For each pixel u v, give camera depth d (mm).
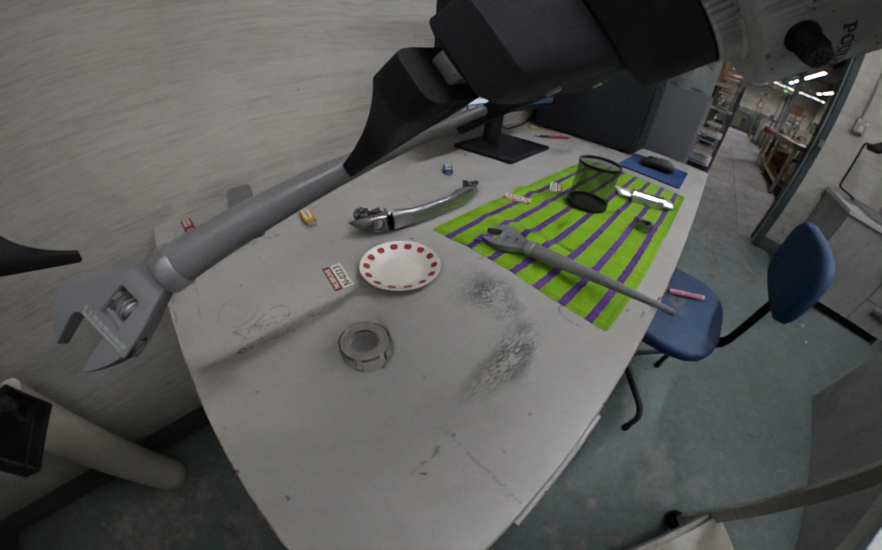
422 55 72
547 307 353
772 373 1001
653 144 1069
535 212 532
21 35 140
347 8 478
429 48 74
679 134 976
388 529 166
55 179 279
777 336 1178
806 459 656
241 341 284
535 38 62
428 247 406
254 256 394
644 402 946
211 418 213
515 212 527
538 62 64
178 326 286
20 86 176
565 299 364
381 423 234
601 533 604
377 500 183
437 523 172
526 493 192
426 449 219
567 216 530
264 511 162
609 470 759
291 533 153
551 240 460
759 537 488
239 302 326
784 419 813
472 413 247
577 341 314
